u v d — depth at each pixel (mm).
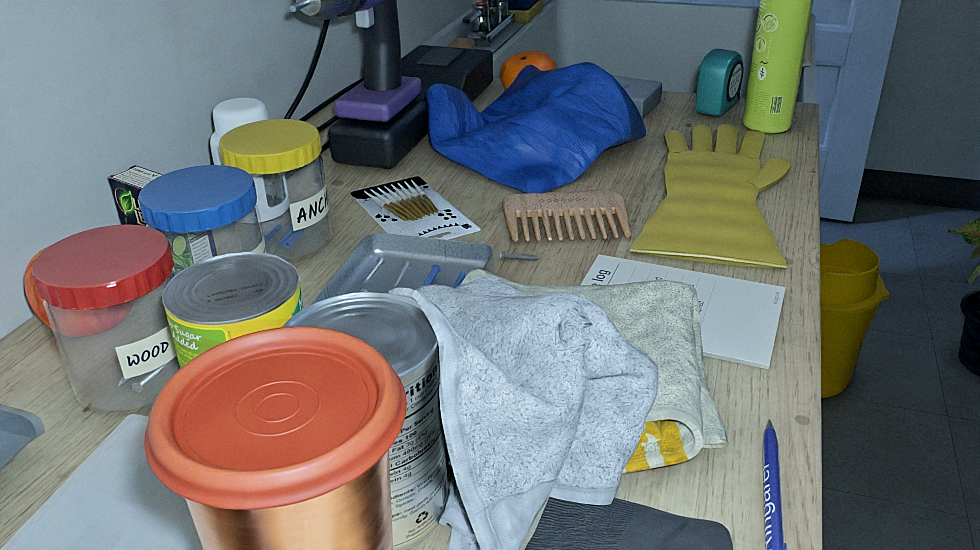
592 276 672
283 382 324
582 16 1646
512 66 1023
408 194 804
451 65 1014
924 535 1585
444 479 458
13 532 464
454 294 550
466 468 410
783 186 813
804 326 614
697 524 449
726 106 972
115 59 701
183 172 631
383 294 452
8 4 596
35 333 628
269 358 338
